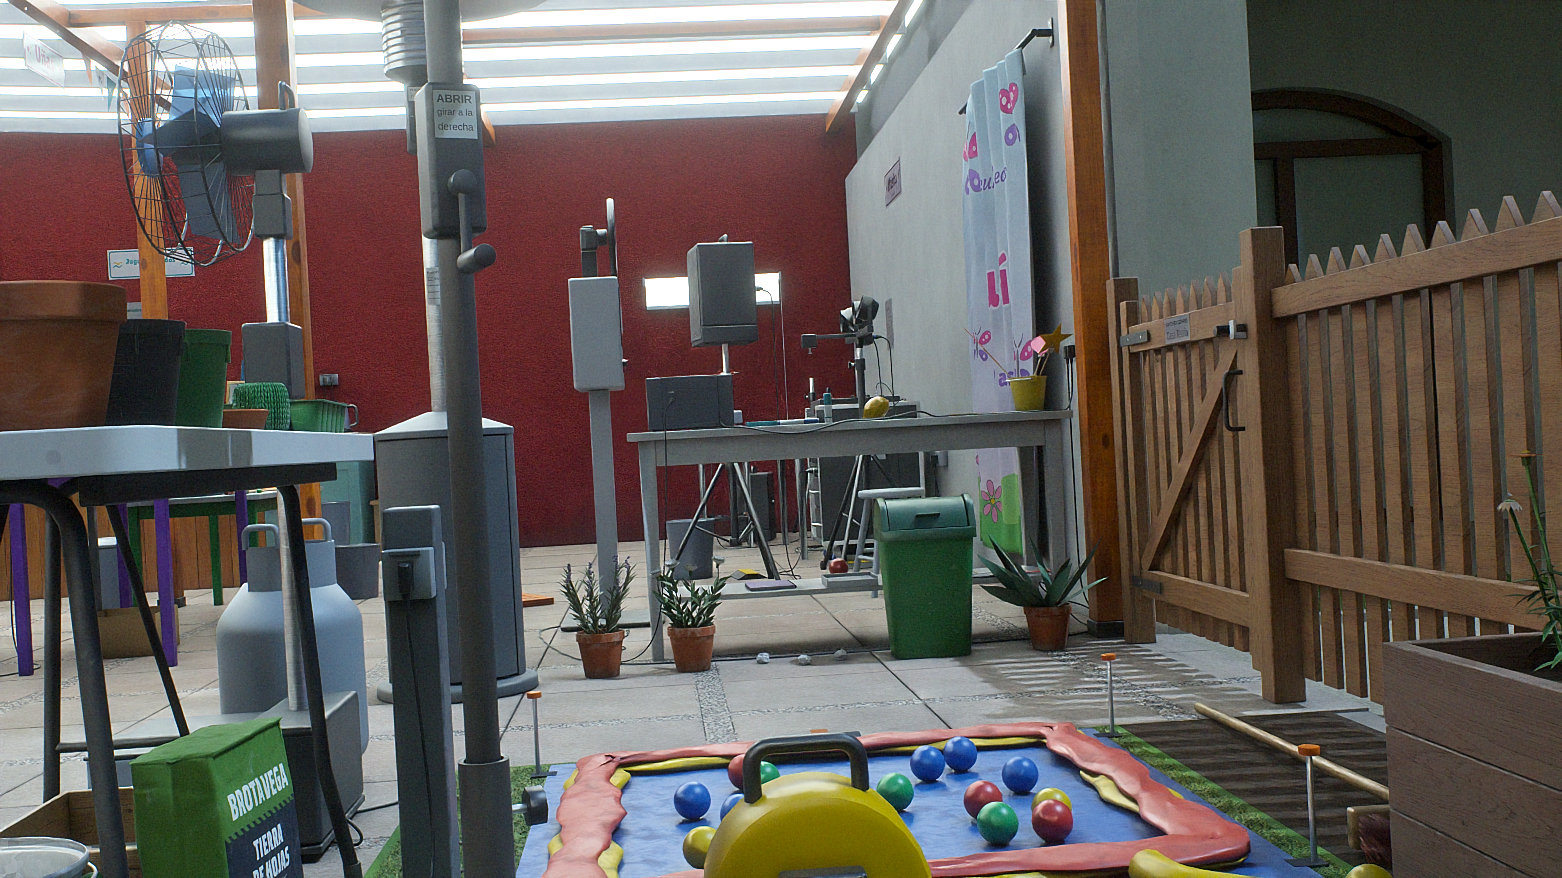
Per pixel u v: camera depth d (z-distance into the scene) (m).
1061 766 3.104
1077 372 5.026
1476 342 2.819
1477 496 2.844
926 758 3.007
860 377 7.687
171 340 1.675
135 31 7.789
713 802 2.955
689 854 2.466
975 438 5.038
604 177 11.276
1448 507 2.951
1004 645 4.896
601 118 11.110
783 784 1.845
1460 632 2.931
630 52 9.634
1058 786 2.934
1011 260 5.960
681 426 4.953
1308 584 3.608
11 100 10.095
